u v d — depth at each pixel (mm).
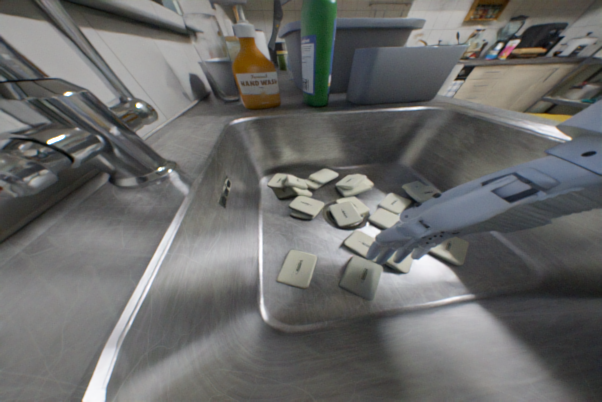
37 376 53
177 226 103
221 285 132
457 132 287
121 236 95
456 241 235
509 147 226
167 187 130
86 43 110
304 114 285
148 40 259
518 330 104
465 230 145
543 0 1619
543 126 211
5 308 68
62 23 100
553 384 61
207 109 331
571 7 1696
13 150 70
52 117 84
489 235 252
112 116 103
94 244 91
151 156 128
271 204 315
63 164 84
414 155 378
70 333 62
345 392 74
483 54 1879
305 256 222
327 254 234
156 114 153
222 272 138
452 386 68
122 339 62
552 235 200
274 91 304
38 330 63
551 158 89
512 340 94
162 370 69
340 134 328
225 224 164
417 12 1565
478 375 71
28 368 55
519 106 2127
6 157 66
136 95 215
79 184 135
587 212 175
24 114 80
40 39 131
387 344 113
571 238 187
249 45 246
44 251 89
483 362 79
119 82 129
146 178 129
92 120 94
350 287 191
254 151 322
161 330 77
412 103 319
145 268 80
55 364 55
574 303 133
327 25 224
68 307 68
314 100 312
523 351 83
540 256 211
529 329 103
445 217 84
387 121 319
